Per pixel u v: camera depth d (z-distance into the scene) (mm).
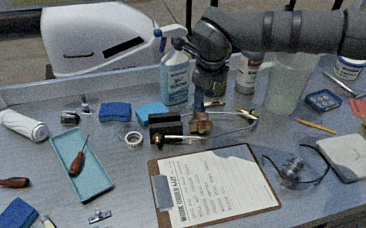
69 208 681
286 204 705
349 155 809
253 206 693
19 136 849
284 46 493
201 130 856
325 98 1022
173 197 705
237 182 744
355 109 985
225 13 507
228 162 792
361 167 779
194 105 730
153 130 797
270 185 742
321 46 474
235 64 1135
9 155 795
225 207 689
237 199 706
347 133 898
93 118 917
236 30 505
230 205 693
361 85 1097
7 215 635
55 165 774
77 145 823
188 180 744
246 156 810
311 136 884
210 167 777
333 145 836
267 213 686
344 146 835
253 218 675
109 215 666
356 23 438
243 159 802
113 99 991
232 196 712
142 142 841
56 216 665
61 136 838
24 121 818
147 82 1062
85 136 857
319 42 470
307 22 466
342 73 1114
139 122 909
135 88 1042
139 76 1032
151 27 2126
